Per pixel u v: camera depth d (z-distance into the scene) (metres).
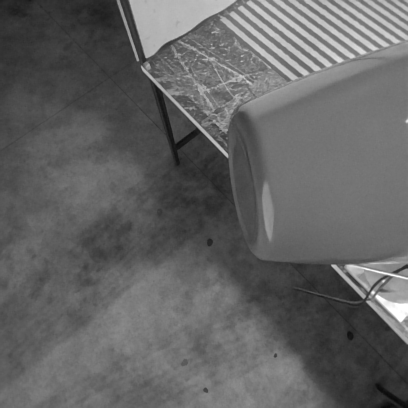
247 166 0.239
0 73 1.761
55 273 1.344
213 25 0.815
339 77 0.200
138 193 1.475
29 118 1.645
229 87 0.739
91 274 1.340
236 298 1.293
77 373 1.202
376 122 0.173
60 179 1.510
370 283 0.552
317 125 0.184
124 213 1.440
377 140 0.171
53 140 1.592
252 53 0.777
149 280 1.327
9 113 1.659
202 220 1.420
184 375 1.192
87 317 1.276
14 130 1.619
